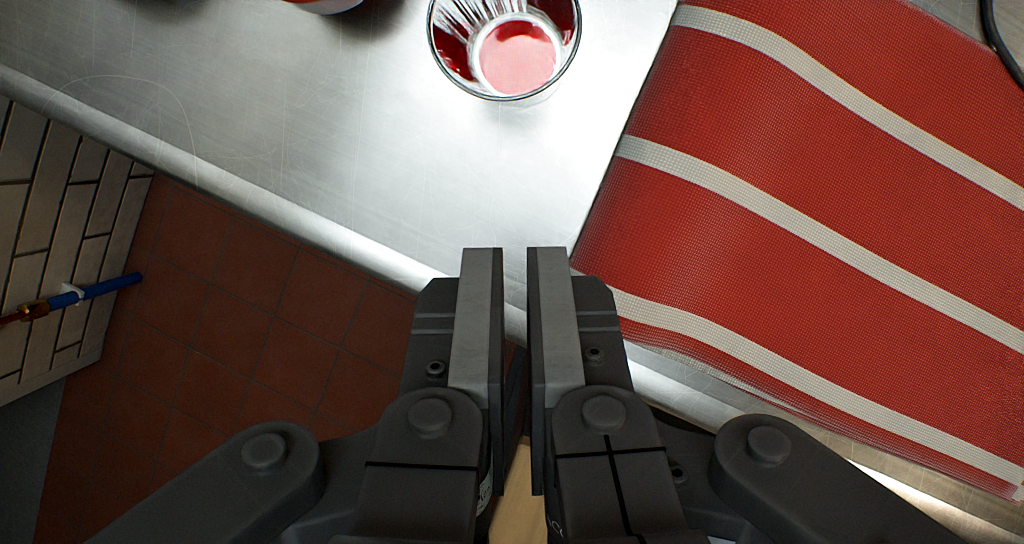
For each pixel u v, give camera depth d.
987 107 0.301
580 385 0.083
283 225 0.339
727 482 0.069
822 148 0.311
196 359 1.325
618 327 0.099
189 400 1.343
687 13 0.298
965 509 0.346
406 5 0.317
